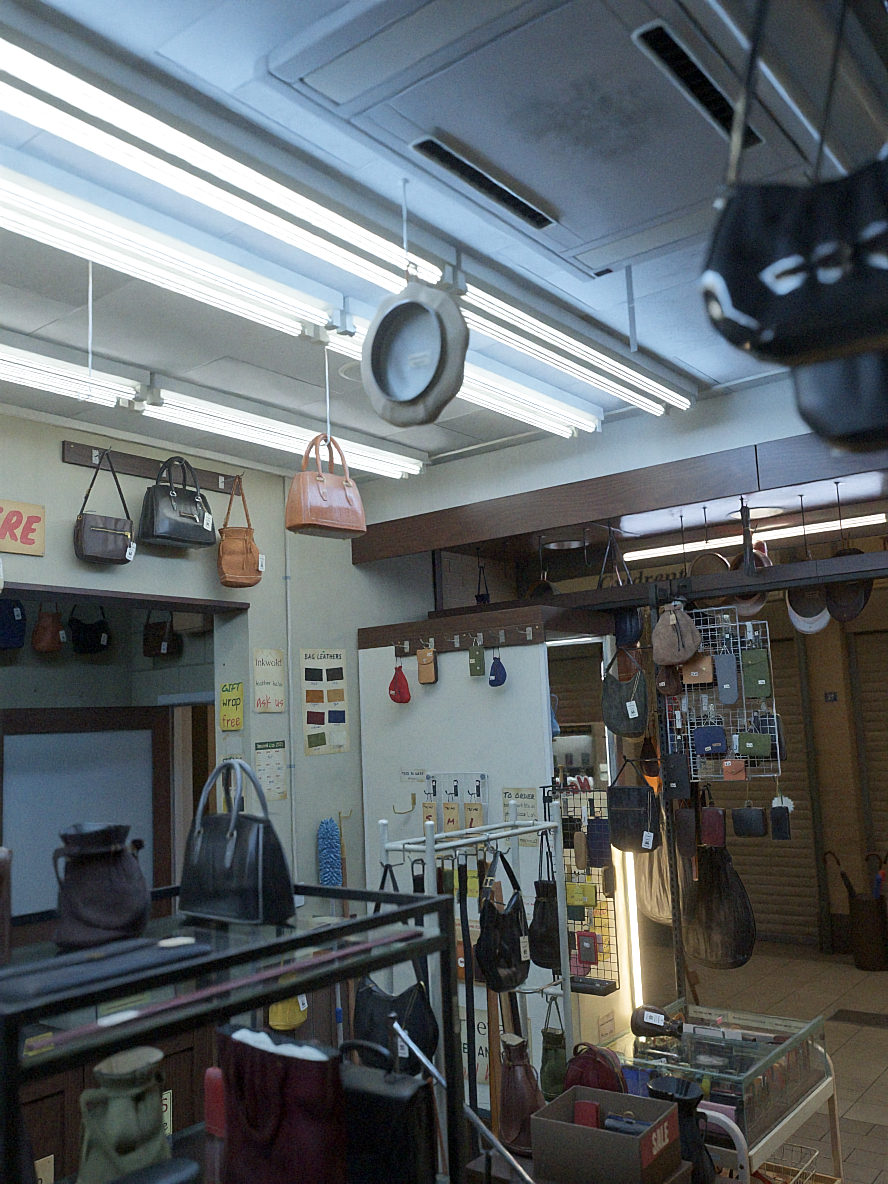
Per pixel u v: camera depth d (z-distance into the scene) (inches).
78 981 52.83
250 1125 64.50
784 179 76.89
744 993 267.27
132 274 83.08
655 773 155.76
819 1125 179.87
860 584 144.52
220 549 142.81
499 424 140.77
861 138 70.87
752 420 129.50
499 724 149.07
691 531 179.95
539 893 118.33
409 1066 92.66
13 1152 44.71
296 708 156.17
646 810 146.10
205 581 145.07
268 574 154.78
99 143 65.00
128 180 75.18
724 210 40.37
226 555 142.47
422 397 73.96
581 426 132.06
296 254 88.10
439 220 83.23
